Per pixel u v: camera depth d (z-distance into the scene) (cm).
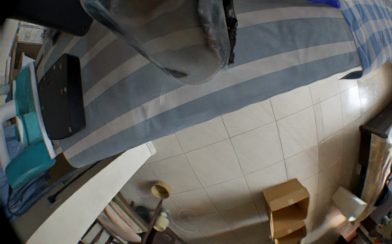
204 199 120.9
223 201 122.2
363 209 87.3
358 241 203.6
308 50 11.6
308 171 119.4
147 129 12.8
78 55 10.4
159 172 113.3
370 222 96.5
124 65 11.4
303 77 12.3
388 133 74.6
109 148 13.2
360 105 107.2
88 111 12.1
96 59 10.9
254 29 11.2
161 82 11.9
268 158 113.4
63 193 27.5
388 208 79.4
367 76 100.1
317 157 116.4
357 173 125.2
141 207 120.3
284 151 112.7
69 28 5.9
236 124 106.1
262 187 120.1
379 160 76.8
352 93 103.9
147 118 12.6
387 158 69.5
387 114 92.6
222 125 105.9
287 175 118.6
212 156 111.0
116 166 60.0
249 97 12.6
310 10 10.6
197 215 126.3
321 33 11.2
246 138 108.7
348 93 103.8
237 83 12.2
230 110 13.1
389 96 106.6
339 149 116.6
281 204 93.5
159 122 12.7
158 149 108.5
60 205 17.6
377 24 9.9
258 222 133.0
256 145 110.3
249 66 11.9
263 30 11.2
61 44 9.4
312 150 114.2
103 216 55.2
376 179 79.9
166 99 12.3
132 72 11.6
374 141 84.7
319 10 10.5
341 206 107.2
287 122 107.3
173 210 124.3
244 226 133.6
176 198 120.2
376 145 80.9
